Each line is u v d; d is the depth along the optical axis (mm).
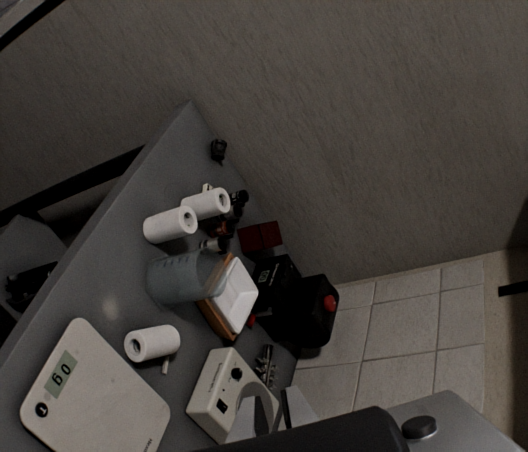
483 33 825
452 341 990
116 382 714
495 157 970
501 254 1094
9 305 1218
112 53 1046
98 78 1095
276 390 1073
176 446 803
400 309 1125
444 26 839
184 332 884
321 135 1049
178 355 859
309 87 989
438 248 1148
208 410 815
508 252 1087
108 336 745
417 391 946
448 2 809
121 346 762
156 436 750
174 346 795
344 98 984
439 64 887
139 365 782
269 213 1214
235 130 1095
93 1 976
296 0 884
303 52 946
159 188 910
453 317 1032
